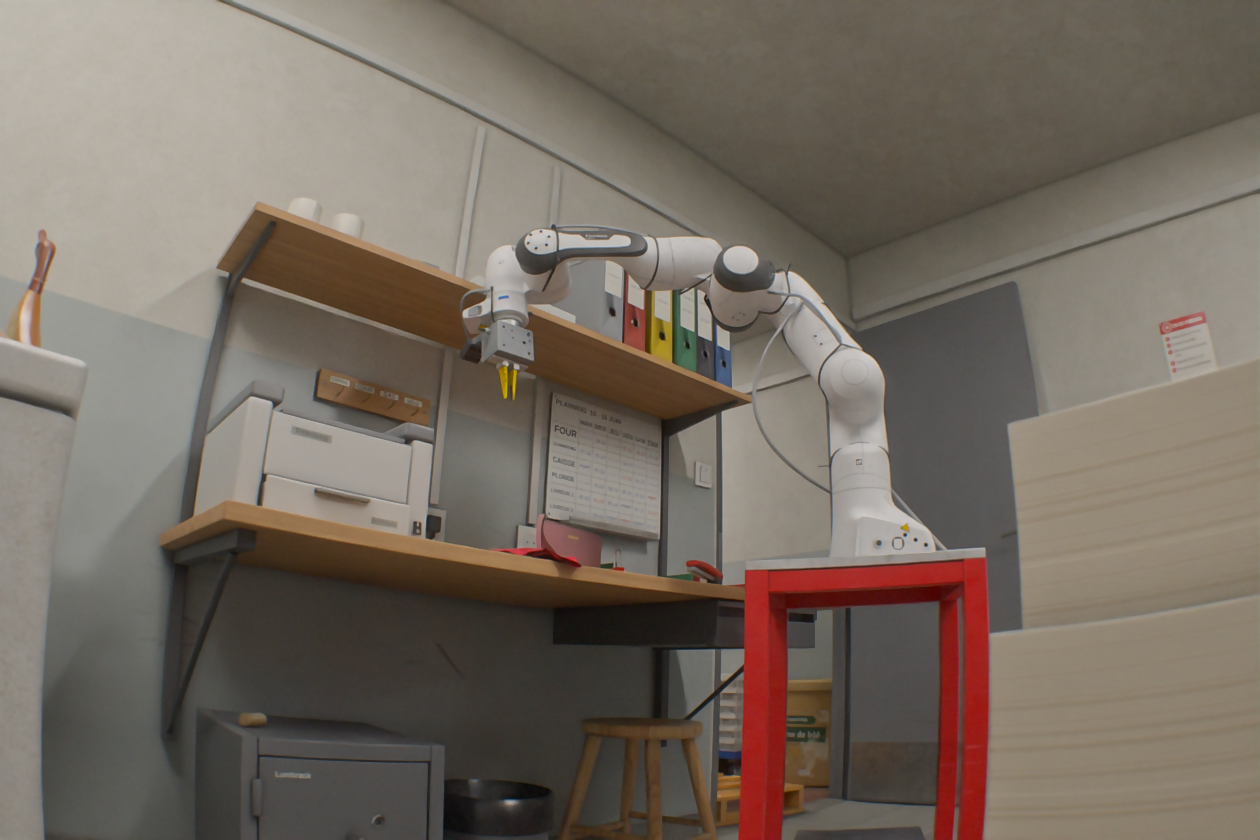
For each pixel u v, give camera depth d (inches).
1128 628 14.26
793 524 160.50
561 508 82.25
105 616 48.58
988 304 111.81
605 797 77.83
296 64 70.06
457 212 81.44
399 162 77.27
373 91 76.46
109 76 55.07
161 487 54.29
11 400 25.81
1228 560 13.93
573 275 80.43
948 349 116.12
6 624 23.73
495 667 72.66
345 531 41.07
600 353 77.03
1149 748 12.97
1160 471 15.97
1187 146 93.03
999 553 101.62
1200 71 79.03
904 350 122.71
